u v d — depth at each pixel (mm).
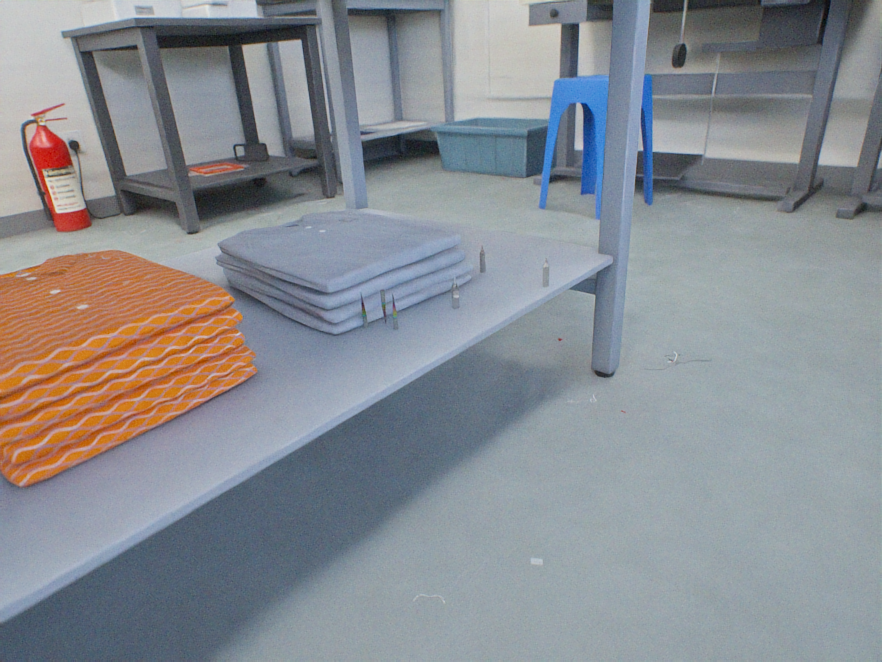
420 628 644
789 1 1799
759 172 2513
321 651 626
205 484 512
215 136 2885
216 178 2352
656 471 857
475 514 798
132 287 660
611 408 1011
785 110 2374
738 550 717
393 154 3763
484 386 1101
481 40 3179
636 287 1502
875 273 1499
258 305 885
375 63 3499
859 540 721
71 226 2363
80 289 660
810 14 1970
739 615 637
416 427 992
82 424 547
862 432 913
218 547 769
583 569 704
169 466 538
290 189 2912
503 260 1010
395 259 824
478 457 910
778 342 1194
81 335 550
